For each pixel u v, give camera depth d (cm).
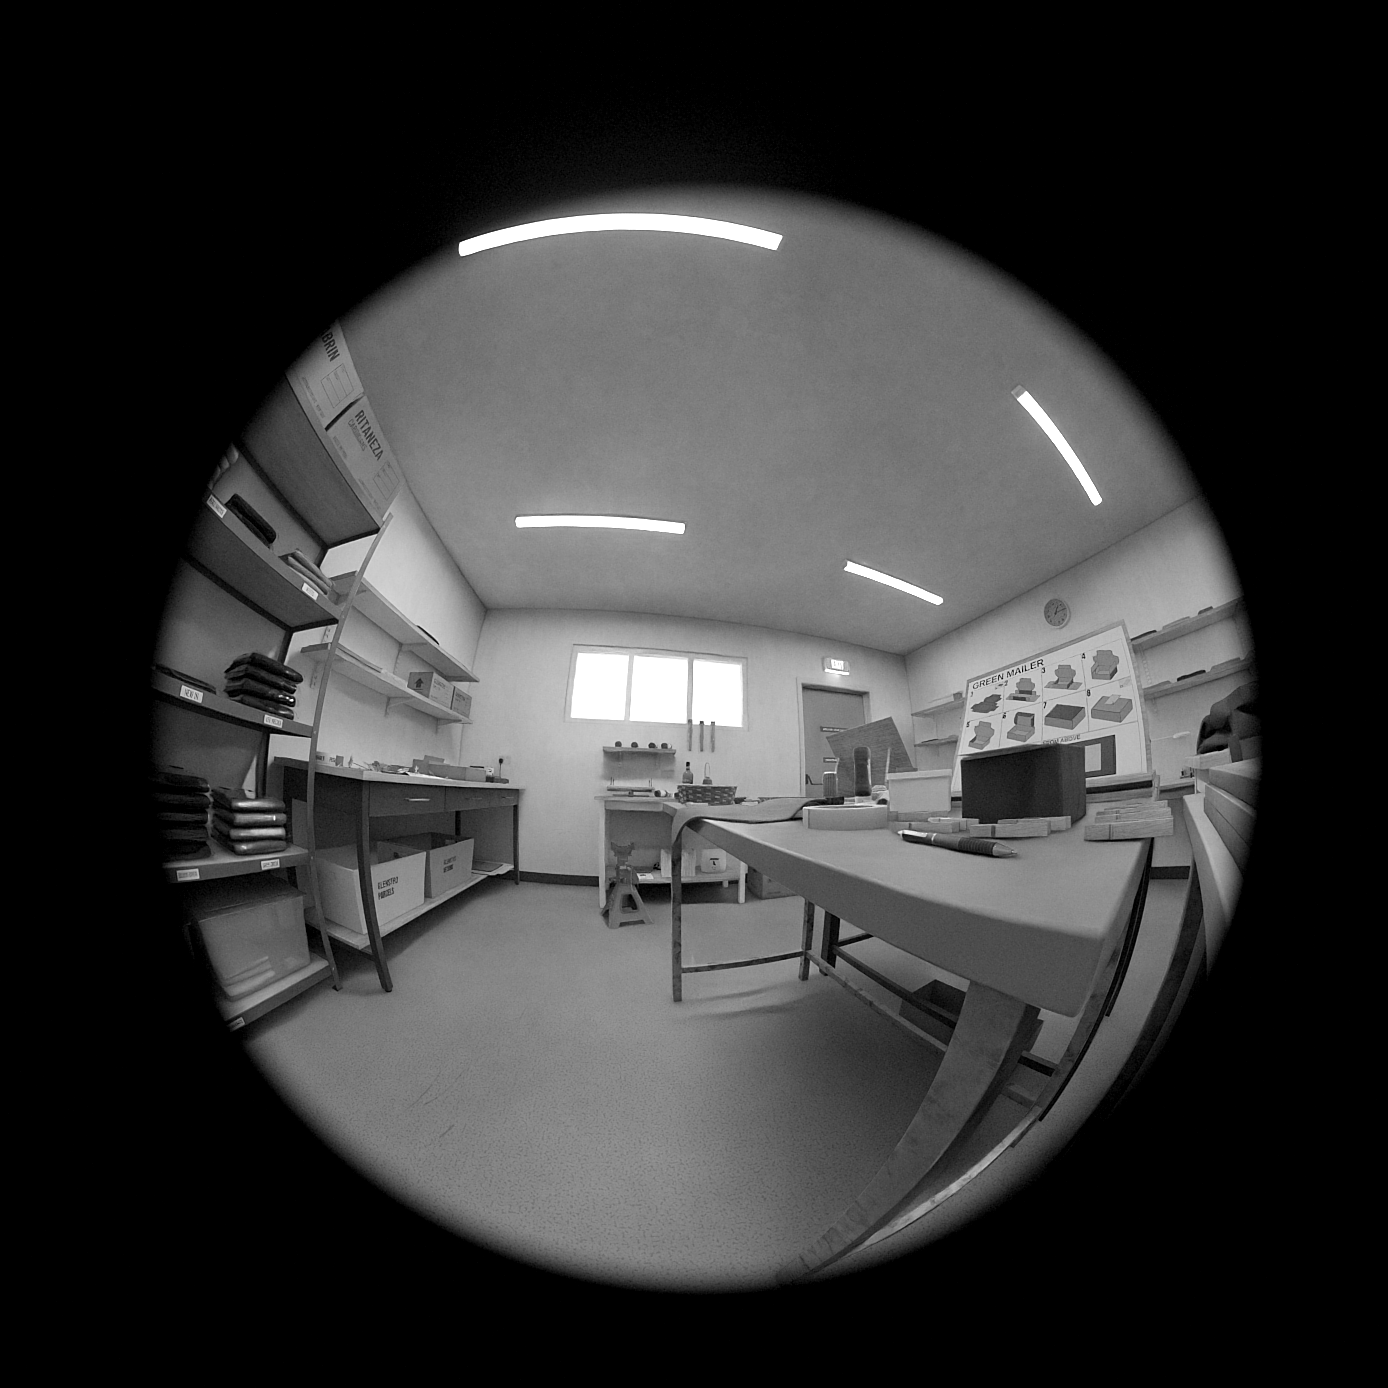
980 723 55.4
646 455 138.2
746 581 265.0
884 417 96.9
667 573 254.9
